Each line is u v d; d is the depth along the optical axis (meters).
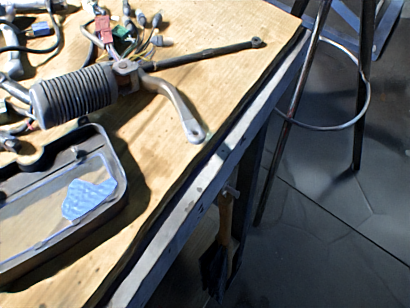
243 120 0.469
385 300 1.086
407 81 1.605
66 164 0.396
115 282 0.352
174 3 0.583
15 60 0.472
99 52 0.514
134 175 0.405
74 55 0.510
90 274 0.344
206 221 1.005
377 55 1.648
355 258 1.154
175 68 0.501
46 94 0.390
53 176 0.389
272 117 1.468
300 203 1.257
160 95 0.472
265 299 1.078
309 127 0.962
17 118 0.445
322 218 1.228
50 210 0.379
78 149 0.403
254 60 0.514
